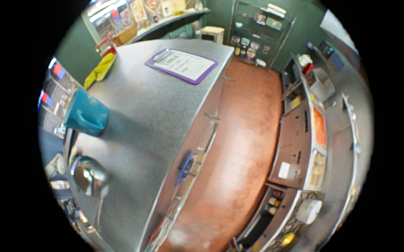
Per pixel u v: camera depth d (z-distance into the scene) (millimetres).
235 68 2072
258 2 609
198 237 925
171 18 673
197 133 282
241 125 1603
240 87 1869
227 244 832
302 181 565
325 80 666
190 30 1456
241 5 852
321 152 593
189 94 160
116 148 127
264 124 1611
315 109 817
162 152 129
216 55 201
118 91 171
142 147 131
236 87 1865
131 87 171
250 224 869
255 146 1485
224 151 1466
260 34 1300
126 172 115
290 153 1004
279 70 2003
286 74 1834
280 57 1642
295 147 921
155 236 125
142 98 160
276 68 2009
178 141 135
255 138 1529
